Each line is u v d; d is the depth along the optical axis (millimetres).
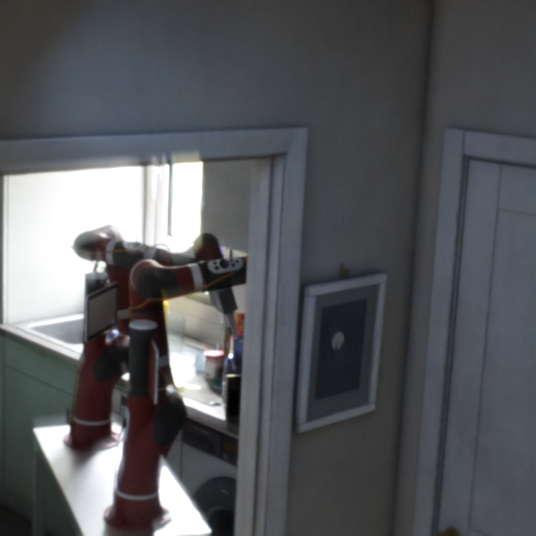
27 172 2181
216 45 2411
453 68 2856
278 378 2713
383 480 3087
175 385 3643
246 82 2488
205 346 4937
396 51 2813
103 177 5377
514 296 2801
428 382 2996
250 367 2759
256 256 2688
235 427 4017
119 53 2243
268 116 2552
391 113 2842
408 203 2951
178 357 4776
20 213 5098
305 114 2632
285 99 2579
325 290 2743
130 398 3448
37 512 4271
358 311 2863
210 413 4117
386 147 2851
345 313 2830
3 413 5225
